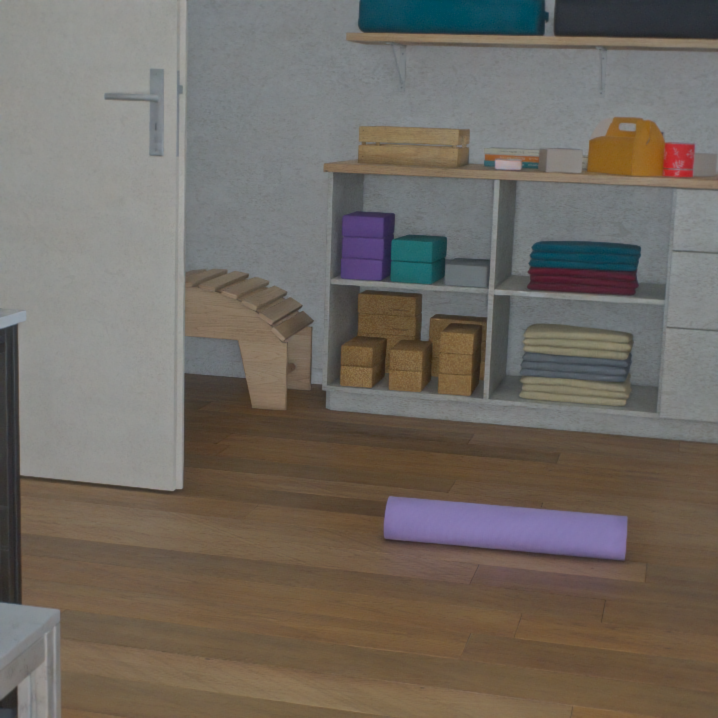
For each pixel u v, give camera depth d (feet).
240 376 18.217
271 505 12.487
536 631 9.669
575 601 10.298
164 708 8.258
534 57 16.618
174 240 12.328
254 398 16.407
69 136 12.400
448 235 17.164
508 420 15.950
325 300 16.101
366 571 10.810
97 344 12.690
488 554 11.314
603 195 16.616
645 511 12.682
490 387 15.939
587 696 8.621
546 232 16.861
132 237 12.421
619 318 16.826
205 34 17.568
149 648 9.149
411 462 14.160
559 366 15.747
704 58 16.145
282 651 9.172
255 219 17.836
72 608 9.821
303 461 14.059
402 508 11.514
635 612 10.100
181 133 12.218
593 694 8.653
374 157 16.007
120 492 12.744
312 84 17.342
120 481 12.878
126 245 12.449
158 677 8.699
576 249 15.448
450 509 11.465
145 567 10.731
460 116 16.959
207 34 17.562
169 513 12.147
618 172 15.257
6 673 5.172
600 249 15.404
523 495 13.078
